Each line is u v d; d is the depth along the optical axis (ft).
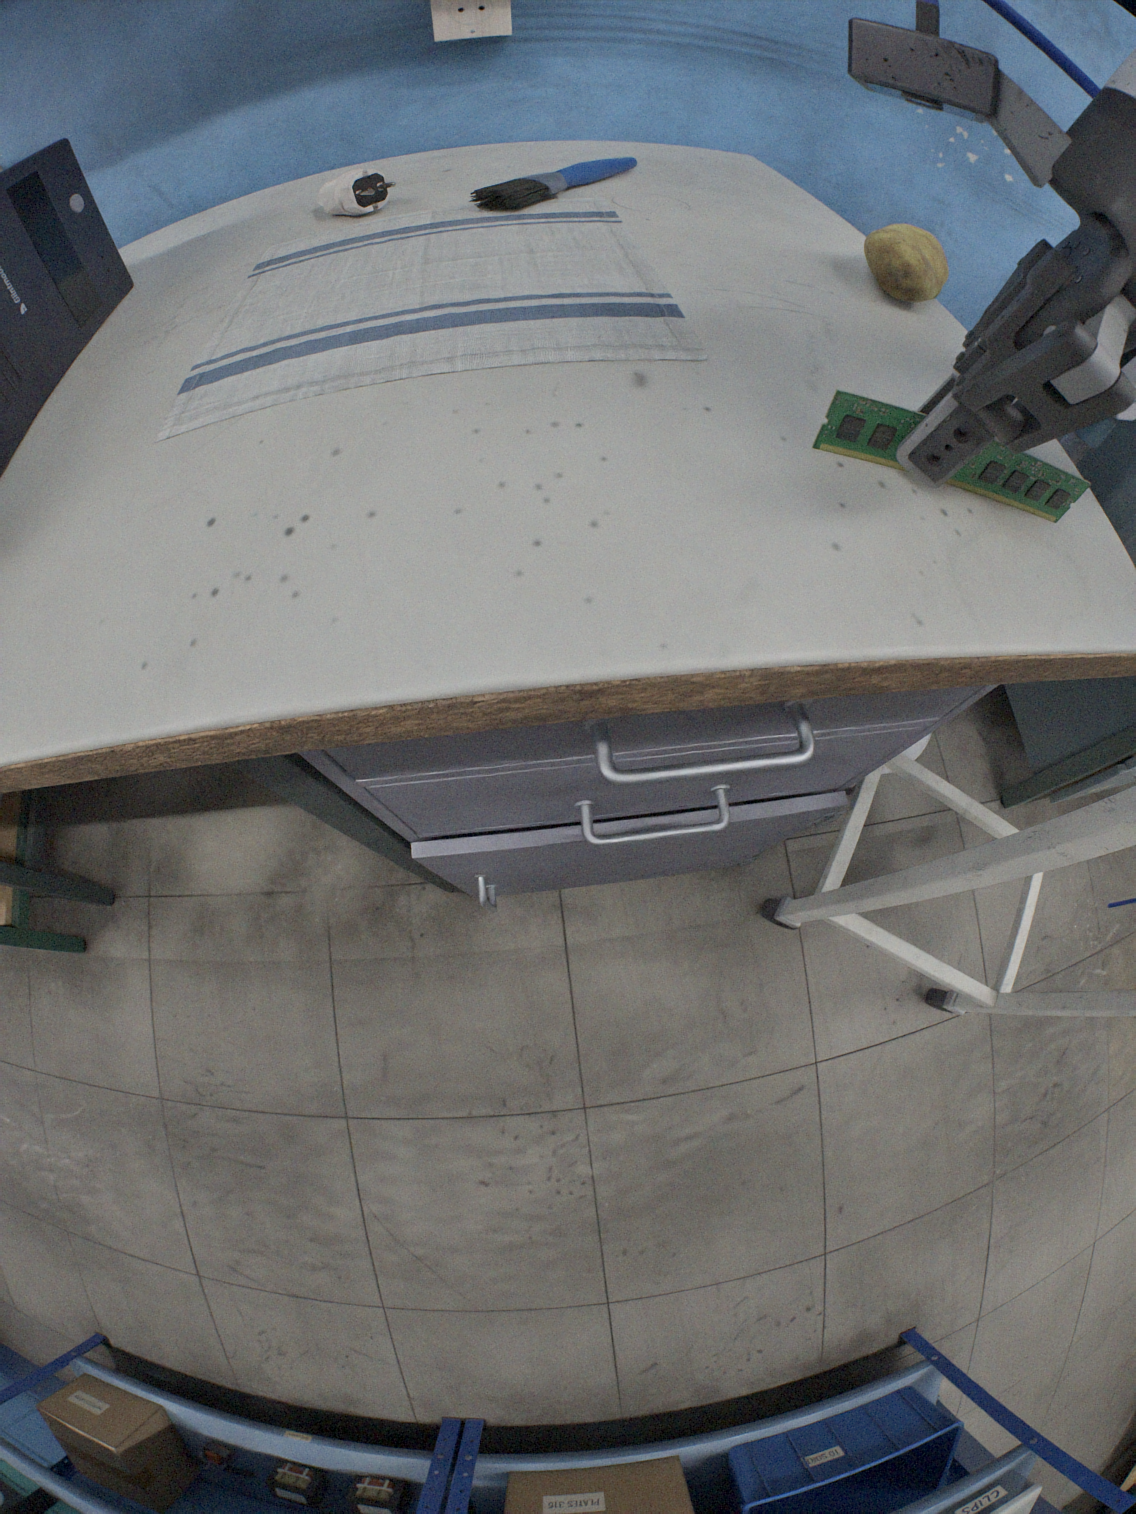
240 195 1.212
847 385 0.671
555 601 0.535
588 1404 1.984
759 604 0.535
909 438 0.538
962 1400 1.604
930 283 0.699
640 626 0.526
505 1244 2.427
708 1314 2.224
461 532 0.565
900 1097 2.632
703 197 0.976
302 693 0.507
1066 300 0.252
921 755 3.317
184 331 0.783
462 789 1.250
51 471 0.663
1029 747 2.934
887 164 1.175
